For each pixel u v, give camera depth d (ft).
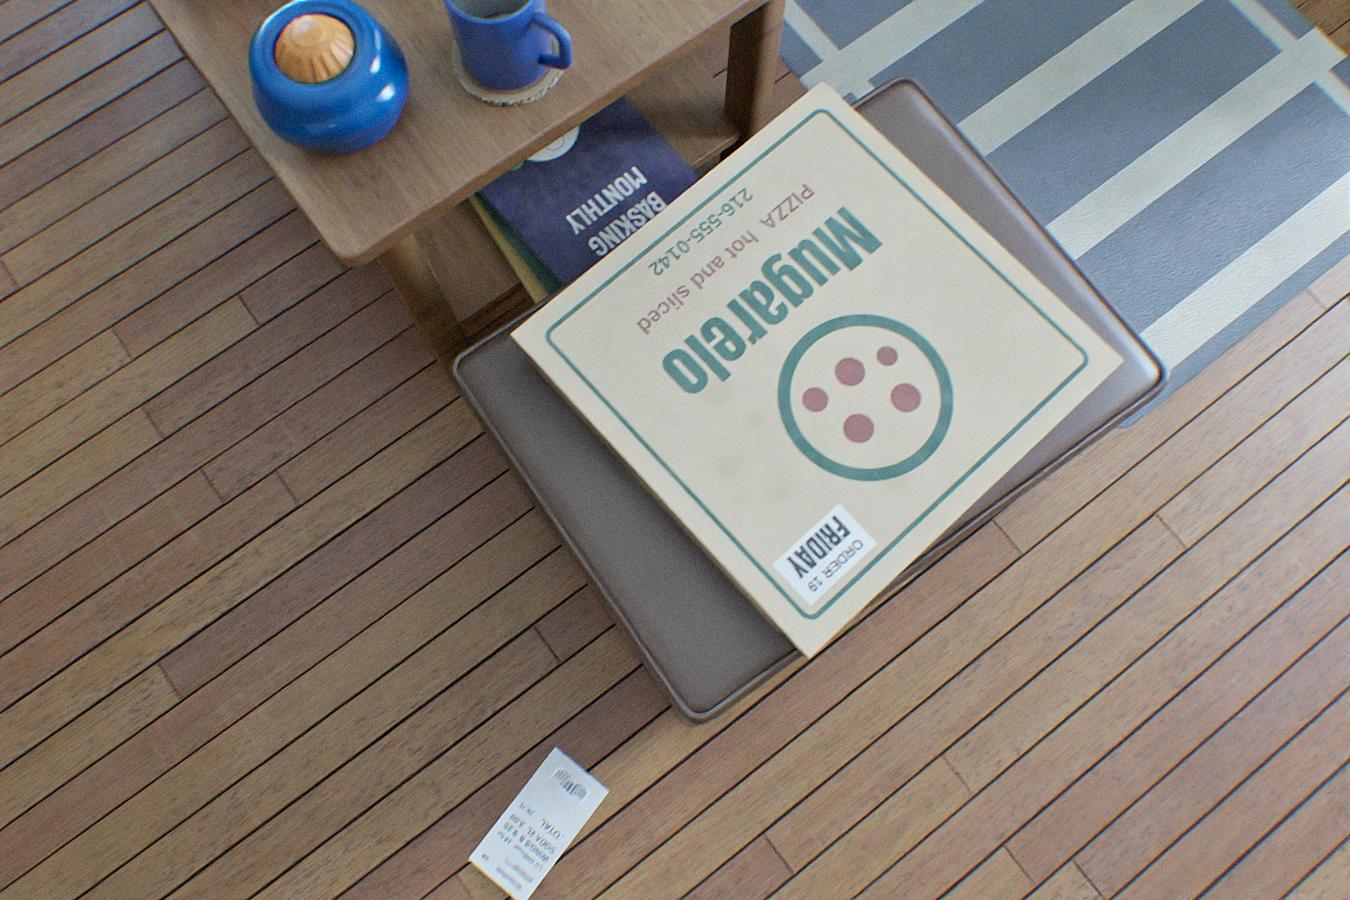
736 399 2.945
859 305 3.021
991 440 2.917
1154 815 3.971
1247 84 4.783
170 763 4.008
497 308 4.503
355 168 3.024
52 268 4.545
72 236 4.584
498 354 3.153
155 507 4.269
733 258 3.058
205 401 4.388
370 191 3.005
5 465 4.313
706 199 3.108
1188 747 4.037
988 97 4.761
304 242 4.580
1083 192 4.637
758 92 3.992
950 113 4.738
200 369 4.425
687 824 3.965
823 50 4.822
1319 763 4.023
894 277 3.044
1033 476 3.068
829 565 2.823
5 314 4.487
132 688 4.081
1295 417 4.386
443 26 3.150
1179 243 4.574
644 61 3.121
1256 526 4.264
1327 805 3.983
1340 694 4.099
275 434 4.352
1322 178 4.659
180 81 4.789
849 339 2.994
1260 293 4.513
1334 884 3.910
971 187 3.292
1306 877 3.919
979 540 4.245
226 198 4.635
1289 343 4.473
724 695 2.904
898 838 3.947
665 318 3.008
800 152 3.150
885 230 3.084
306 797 3.977
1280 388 4.420
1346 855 3.937
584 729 4.047
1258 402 4.403
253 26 3.148
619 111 4.166
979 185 3.295
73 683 4.085
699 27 3.153
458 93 3.090
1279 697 4.087
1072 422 3.093
